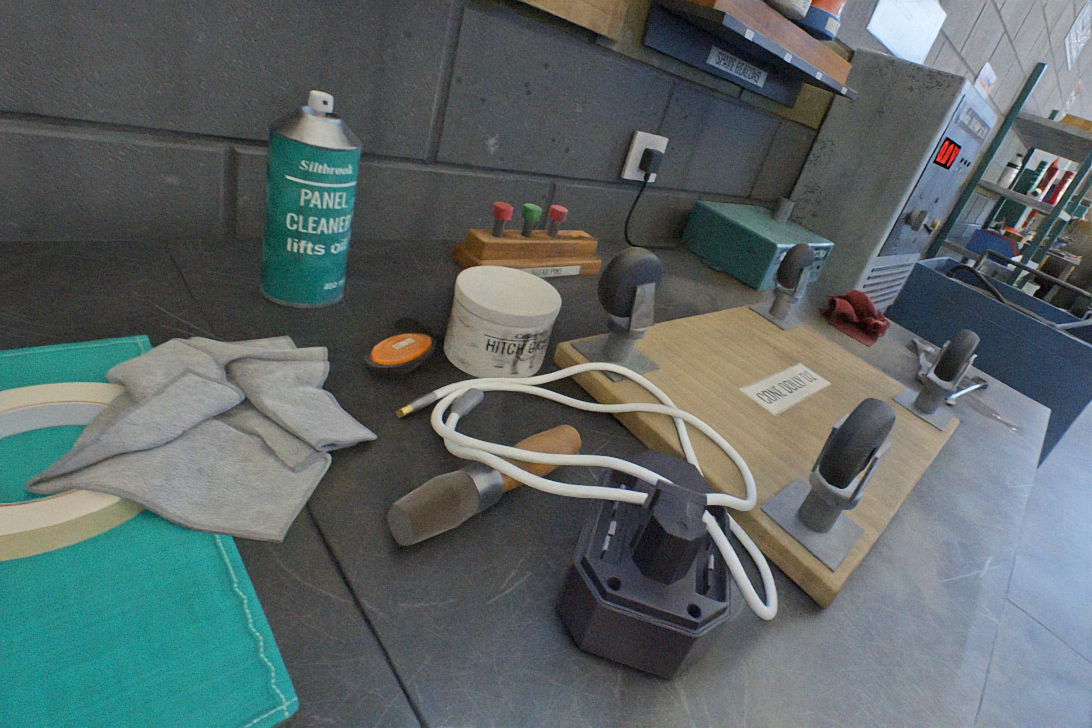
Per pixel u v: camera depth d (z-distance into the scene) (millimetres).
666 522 300
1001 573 511
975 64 2050
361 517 335
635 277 500
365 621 284
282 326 467
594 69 788
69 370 354
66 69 423
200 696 234
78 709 217
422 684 268
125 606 253
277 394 375
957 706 364
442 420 433
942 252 3500
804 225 1432
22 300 393
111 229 489
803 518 435
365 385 438
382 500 351
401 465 380
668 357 610
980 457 719
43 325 380
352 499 344
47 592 247
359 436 377
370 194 643
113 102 450
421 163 673
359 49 560
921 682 371
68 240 469
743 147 1177
